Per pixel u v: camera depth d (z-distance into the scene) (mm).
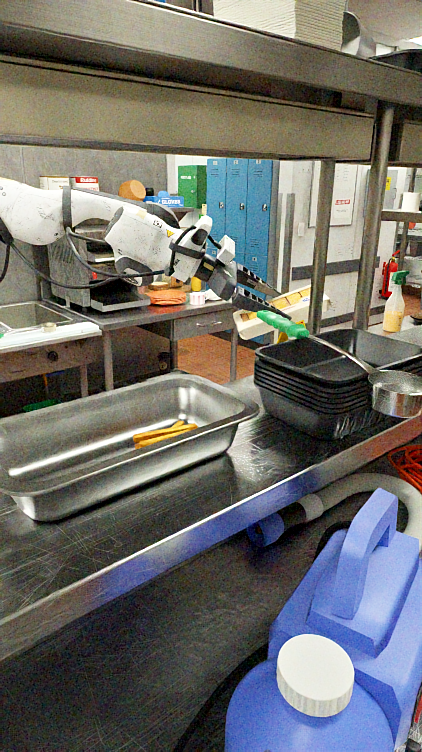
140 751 628
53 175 2798
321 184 875
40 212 1009
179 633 793
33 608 420
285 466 631
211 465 631
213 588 883
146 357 3803
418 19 3821
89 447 652
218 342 5377
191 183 5768
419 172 7448
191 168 5712
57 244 2840
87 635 788
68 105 468
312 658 491
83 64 689
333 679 470
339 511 1096
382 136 774
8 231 1025
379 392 606
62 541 494
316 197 4484
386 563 612
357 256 5130
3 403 3196
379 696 530
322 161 863
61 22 413
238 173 4733
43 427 614
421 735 651
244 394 845
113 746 633
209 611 835
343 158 749
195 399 724
